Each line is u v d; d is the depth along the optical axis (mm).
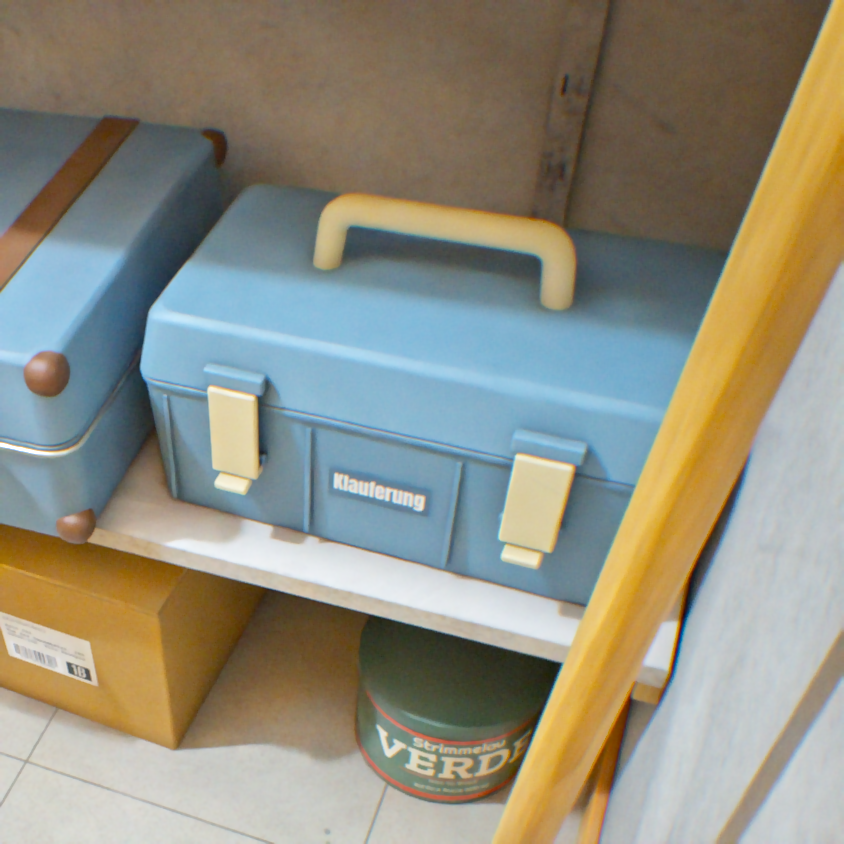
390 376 681
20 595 1002
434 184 928
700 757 523
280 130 949
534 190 898
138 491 871
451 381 666
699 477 282
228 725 1091
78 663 1041
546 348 668
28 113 928
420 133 902
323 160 953
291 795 1035
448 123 887
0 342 730
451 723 921
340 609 1168
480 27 826
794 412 540
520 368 659
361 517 779
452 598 770
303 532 821
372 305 712
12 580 990
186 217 851
